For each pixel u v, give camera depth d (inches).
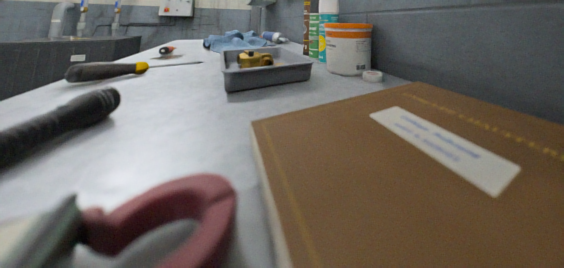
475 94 11.09
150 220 3.77
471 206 4.18
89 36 96.68
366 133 6.89
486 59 10.73
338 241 3.49
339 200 4.29
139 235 3.64
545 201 4.32
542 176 5.03
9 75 68.40
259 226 4.20
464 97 10.36
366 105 9.22
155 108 9.77
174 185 4.16
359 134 6.82
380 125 7.44
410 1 15.56
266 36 43.30
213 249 3.04
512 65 9.73
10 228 3.03
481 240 3.53
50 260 2.78
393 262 3.19
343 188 4.60
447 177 4.96
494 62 10.40
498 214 4.01
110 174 5.57
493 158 5.68
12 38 87.57
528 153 5.92
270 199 4.32
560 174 5.11
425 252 3.33
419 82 12.89
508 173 5.12
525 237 3.59
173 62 20.49
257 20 133.38
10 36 87.37
